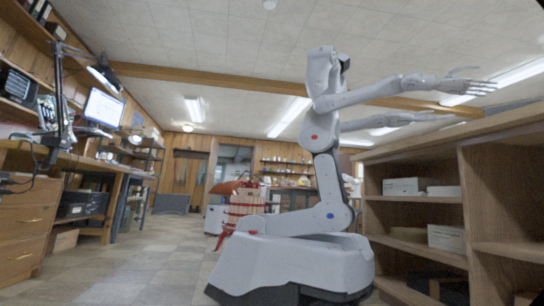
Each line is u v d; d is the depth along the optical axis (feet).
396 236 3.884
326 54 3.266
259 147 20.352
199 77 9.371
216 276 3.278
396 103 10.529
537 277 2.412
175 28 7.003
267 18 6.392
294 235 3.317
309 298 2.912
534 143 2.689
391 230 4.295
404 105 10.720
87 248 5.784
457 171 4.821
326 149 3.598
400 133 16.283
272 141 20.673
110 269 4.449
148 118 15.597
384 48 7.334
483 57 7.398
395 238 3.855
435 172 4.734
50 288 3.420
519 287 2.350
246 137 20.210
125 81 10.777
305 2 5.769
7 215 3.107
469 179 2.571
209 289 3.265
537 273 2.423
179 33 7.224
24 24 5.187
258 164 19.977
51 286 3.492
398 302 3.448
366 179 4.466
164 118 16.165
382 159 4.015
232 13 6.282
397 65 8.207
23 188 3.329
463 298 2.761
